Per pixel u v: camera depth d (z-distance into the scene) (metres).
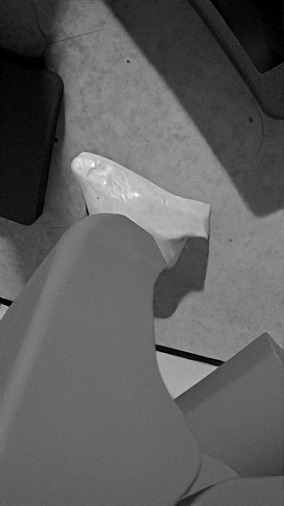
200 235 0.195
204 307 0.261
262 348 0.103
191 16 0.153
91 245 0.058
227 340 0.276
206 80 0.170
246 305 0.250
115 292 0.051
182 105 0.181
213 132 0.186
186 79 0.173
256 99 0.145
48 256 0.059
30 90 0.185
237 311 0.255
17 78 0.182
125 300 0.051
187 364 0.310
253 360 0.100
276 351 0.094
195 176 0.204
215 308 0.259
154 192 0.195
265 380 0.087
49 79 0.178
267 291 0.237
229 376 0.105
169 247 0.200
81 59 0.180
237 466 0.071
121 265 0.060
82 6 0.162
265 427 0.075
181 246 0.208
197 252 0.234
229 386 0.098
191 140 0.192
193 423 0.100
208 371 0.305
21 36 0.179
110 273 0.054
